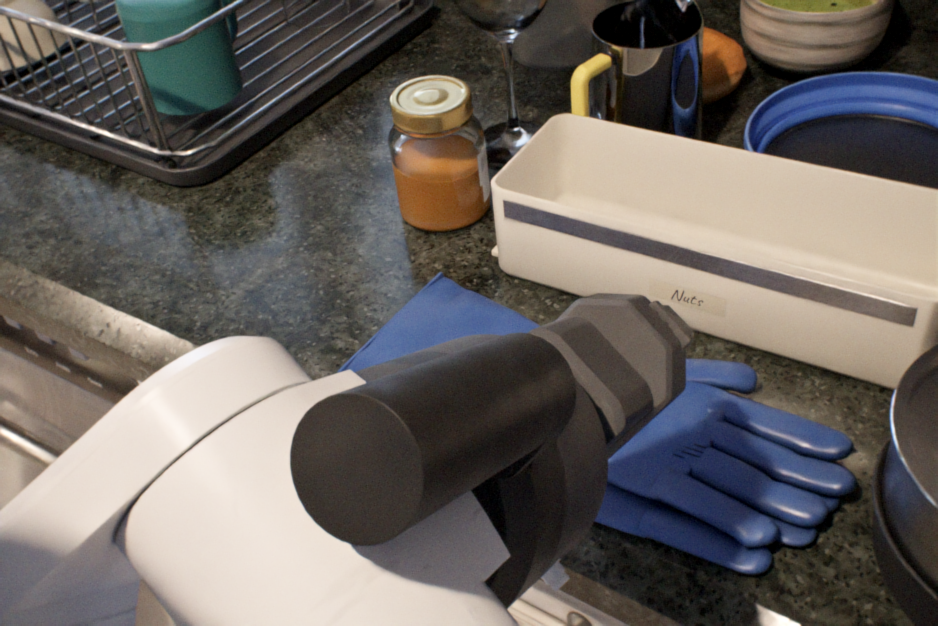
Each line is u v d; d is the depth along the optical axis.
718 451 0.576
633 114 0.772
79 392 0.916
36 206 0.861
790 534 0.548
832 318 0.613
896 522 0.499
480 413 0.251
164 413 0.257
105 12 1.125
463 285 0.737
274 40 1.044
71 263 0.798
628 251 0.663
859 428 0.608
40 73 1.030
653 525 0.553
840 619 0.519
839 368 0.633
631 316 0.415
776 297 0.624
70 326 0.761
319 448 0.233
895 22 0.954
